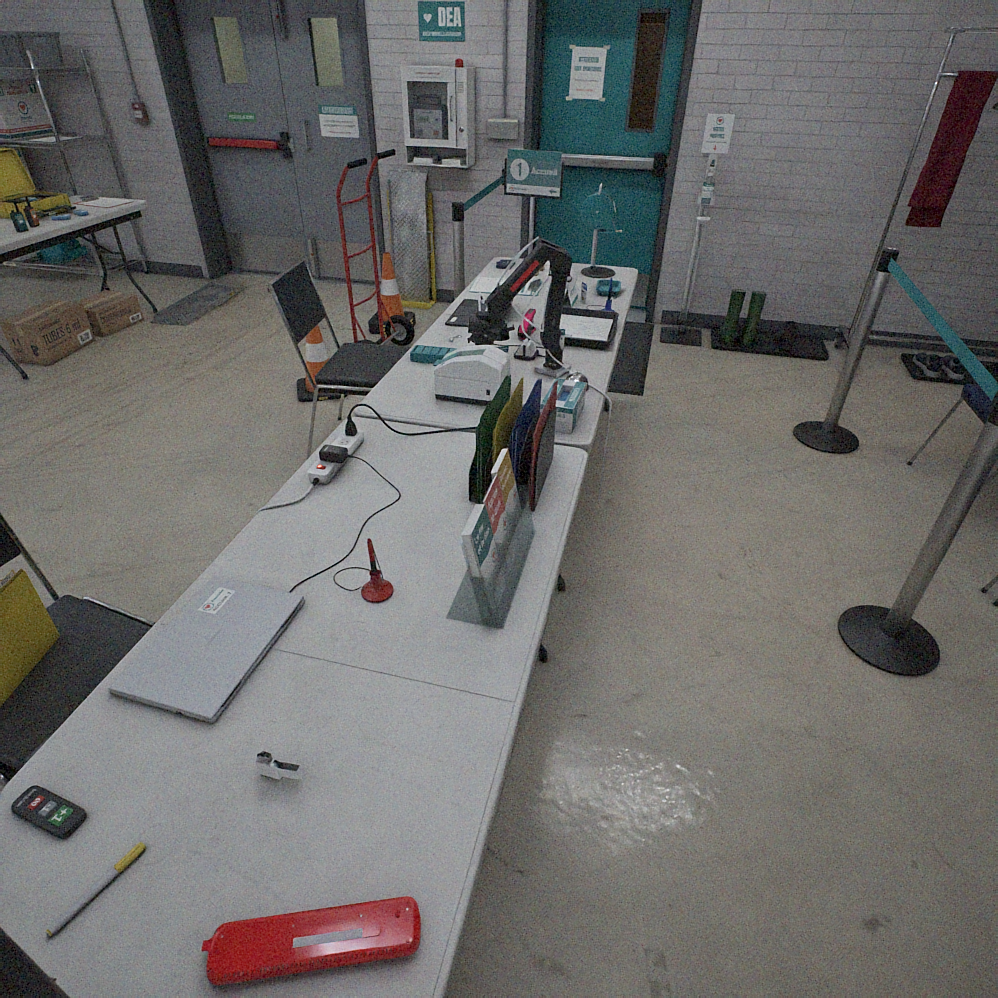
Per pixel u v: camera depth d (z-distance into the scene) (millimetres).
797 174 4028
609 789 1823
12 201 4074
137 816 993
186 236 5324
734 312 4239
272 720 1134
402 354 3111
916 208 3684
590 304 2883
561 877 1632
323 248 5341
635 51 4077
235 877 923
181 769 1057
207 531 2737
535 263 2069
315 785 1037
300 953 825
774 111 3880
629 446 3335
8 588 1482
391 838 970
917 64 3601
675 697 2078
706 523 2817
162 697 1145
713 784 1838
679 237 4398
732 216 4247
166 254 5465
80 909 883
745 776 1859
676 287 4584
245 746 1092
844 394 3247
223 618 1300
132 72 4695
